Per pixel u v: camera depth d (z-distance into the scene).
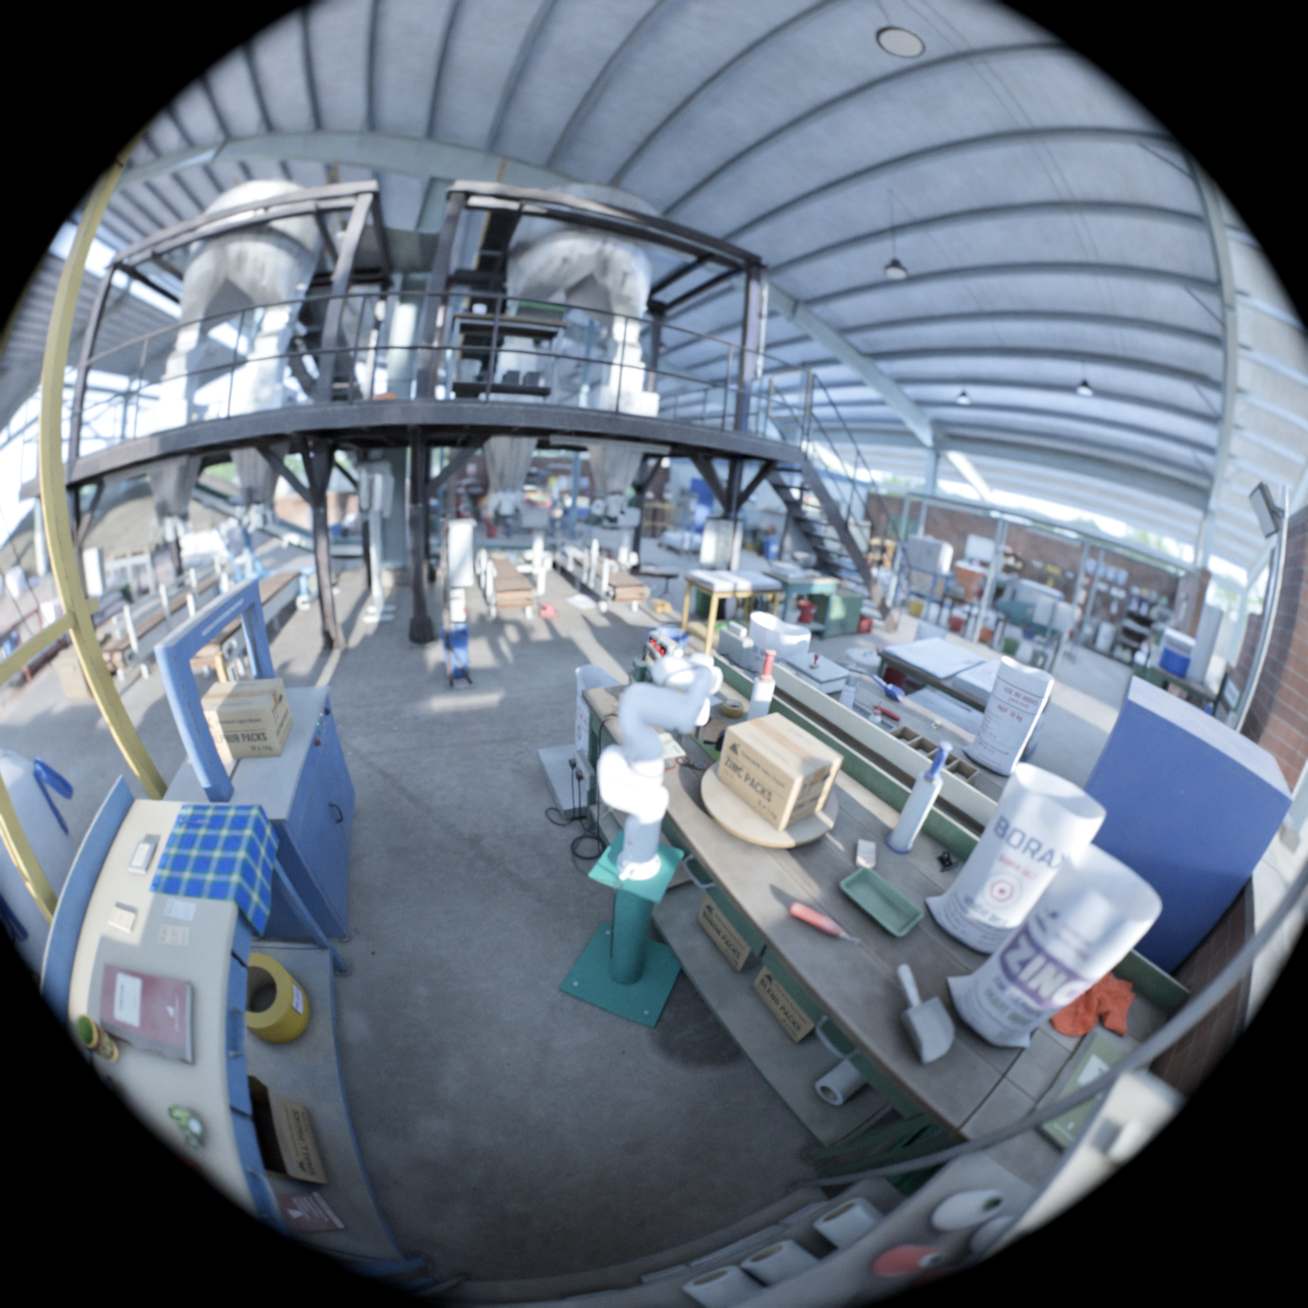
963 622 6.767
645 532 13.142
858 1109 0.685
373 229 3.154
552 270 4.145
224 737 1.102
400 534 6.331
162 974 0.267
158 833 0.590
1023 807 0.679
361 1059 0.778
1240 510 3.218
